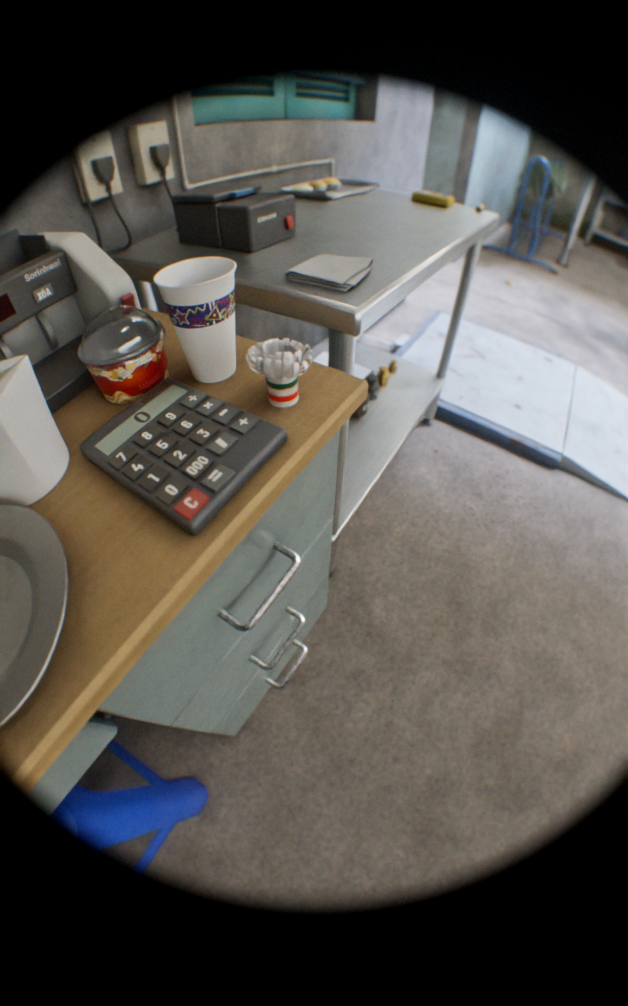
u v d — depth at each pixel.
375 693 0.865
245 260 0.510
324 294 0.427
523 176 2.462
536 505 1.219
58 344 0.419
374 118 1.043
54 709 0.194
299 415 0.362
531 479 1.292
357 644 0.944
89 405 0.377
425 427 1.449
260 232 0.518
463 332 1.825
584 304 2.406
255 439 0.319
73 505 0.294
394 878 0.595
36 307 0.351
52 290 0.356
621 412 1.531
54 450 0.301
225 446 0.310
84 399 0.385
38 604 0.223
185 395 0.358
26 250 0.386
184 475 0.294
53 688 0.202
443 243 0.593
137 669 0.280
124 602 0.244
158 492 0.281
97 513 0.290
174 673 0.345
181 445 0.311
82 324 0.436
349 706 0.846
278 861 0.622
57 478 0.307
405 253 0.540
